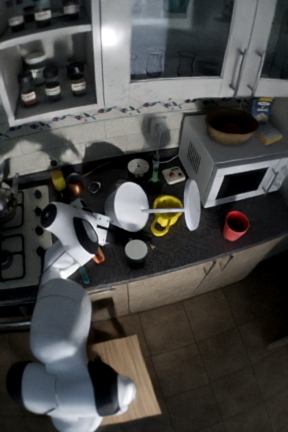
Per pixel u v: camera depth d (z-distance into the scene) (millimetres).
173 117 1225
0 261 940
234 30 598
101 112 1098
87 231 666
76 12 539
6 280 917
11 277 942
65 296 426
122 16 515
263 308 1735
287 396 1249
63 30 513
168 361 1509
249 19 572
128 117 1160
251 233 1122
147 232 1116
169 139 1332
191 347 1572
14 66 674
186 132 1214
